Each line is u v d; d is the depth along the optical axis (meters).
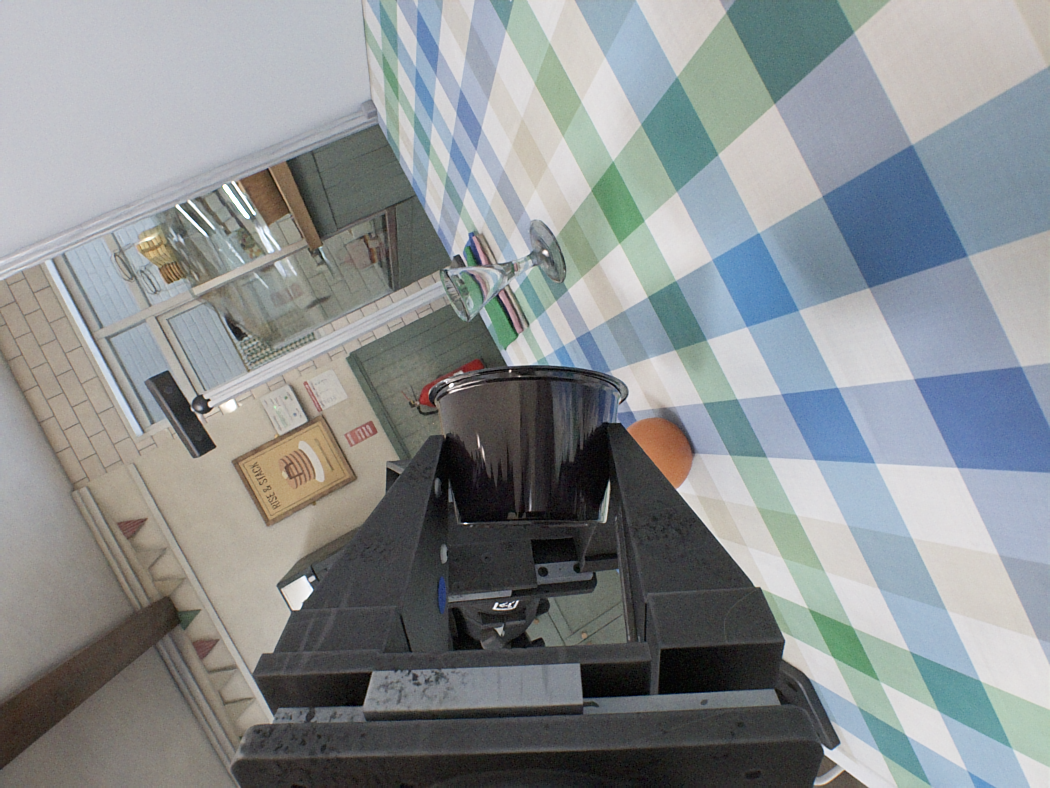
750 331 0.310
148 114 0.645
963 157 0.172
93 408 3.197
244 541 3.304
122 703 2.624
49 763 2.074
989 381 0.200
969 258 0.185
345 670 0.107
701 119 0.265
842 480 0.300
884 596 0.315
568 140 0.386
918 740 0.352
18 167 0.615
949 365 0.211
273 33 0.627
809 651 0.432
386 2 0.576
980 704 0.284
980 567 0.243
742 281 0.296
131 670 2.811
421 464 0.176
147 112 0.641
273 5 0.591
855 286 0.233
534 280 0.587
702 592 0.120
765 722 0.090
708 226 0.299
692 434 0.434
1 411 2.863
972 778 0.319
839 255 0.233
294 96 0.749
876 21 0.175
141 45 0.553
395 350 3.570
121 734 2.512
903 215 0.199
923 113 0.176
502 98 0.445
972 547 0.242
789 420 0.317
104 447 3.191
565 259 0.489
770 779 0.093
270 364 0.775
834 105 0.202
